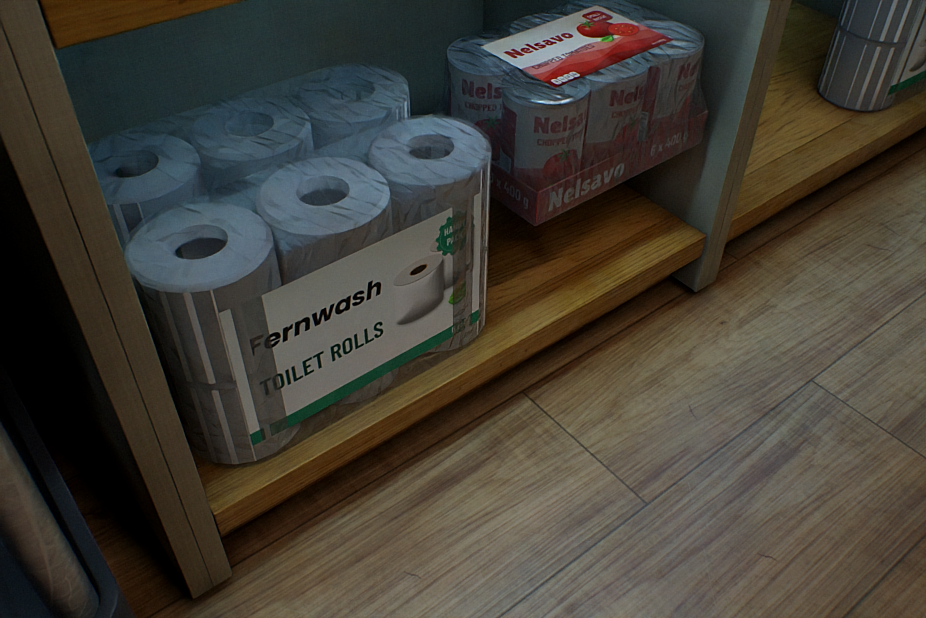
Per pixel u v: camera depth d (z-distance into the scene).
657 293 1.012
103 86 0.835
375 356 0.718
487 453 0.830
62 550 0.430
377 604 0.710
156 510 0.612
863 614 0.709
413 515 0.775
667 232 0.944
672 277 1.035
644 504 0.788
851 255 1.073
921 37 1.099
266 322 0.614
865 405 0.884
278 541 0.753
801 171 1.041
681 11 0.843
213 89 0.912
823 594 0.722
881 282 1.034
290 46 0.944
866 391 0.898
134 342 0.518
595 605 0.712
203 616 0.699
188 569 0.672
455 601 0.713
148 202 0.646
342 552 0.746
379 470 0.812
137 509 0.776
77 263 0.464
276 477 0.688
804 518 0.779
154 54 0.850
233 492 0.677
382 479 0.805
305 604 0.709
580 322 0.867
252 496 0.680
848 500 0.794
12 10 0.376
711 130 0.876
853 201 1.162
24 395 0.877
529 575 0.732
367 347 0.705
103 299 0.487
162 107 0.887
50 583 0.432
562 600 0.715
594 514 0.779
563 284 0.875
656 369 0.918
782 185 1.018
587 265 0.898
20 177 0.419
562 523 0.771
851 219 1.131
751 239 1.095
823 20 1.380
